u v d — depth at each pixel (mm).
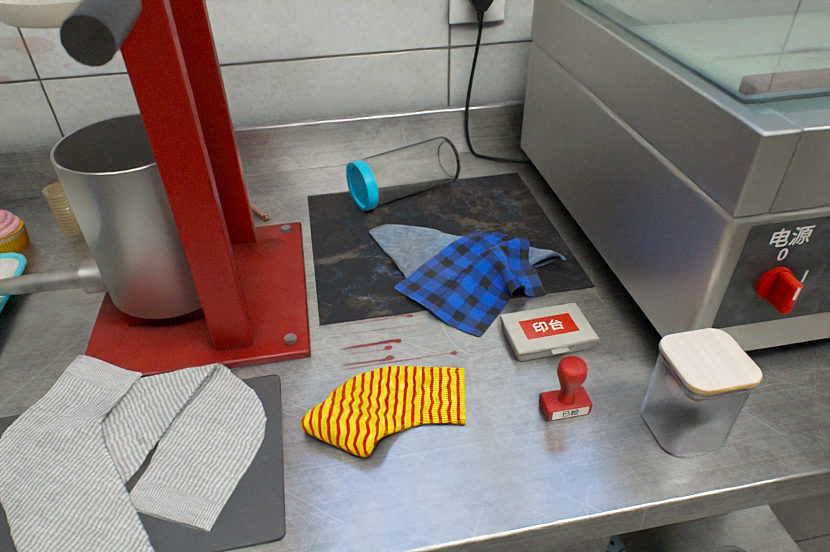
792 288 517
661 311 618
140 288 622
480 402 592
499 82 980
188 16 615
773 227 505
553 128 834
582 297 715
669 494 510
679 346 517
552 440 556
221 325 618
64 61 840
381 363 636
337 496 514
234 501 508
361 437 533
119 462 534
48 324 695
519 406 588
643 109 602
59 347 664
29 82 848
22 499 506
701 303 553
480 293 712
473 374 622
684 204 555
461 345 655
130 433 560
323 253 793
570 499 508
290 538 486
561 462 537
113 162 660
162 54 449
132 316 664
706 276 537
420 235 804
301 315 681
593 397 595
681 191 557
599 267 760
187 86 473
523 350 625
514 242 750
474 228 833
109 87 872
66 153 604
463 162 990
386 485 522
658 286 618
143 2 425
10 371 637
